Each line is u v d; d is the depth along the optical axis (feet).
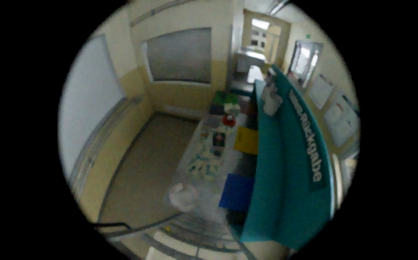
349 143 1.136
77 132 1.770
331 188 0.297
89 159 2.143
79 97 1.596
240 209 1.681
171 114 7.237
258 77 5.691
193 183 2.123
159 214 3.333
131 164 4.907
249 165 2.378
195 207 1.759
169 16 2.036
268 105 1.946
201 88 4.817
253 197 1.094
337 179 1.235
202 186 2.082
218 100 4.046
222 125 3.213
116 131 4.263
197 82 4.961
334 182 1.451
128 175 4.426
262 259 1.338
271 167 1.352
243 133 2.989
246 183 2.070
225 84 4.256
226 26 2.222
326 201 0.278
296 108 1.322
